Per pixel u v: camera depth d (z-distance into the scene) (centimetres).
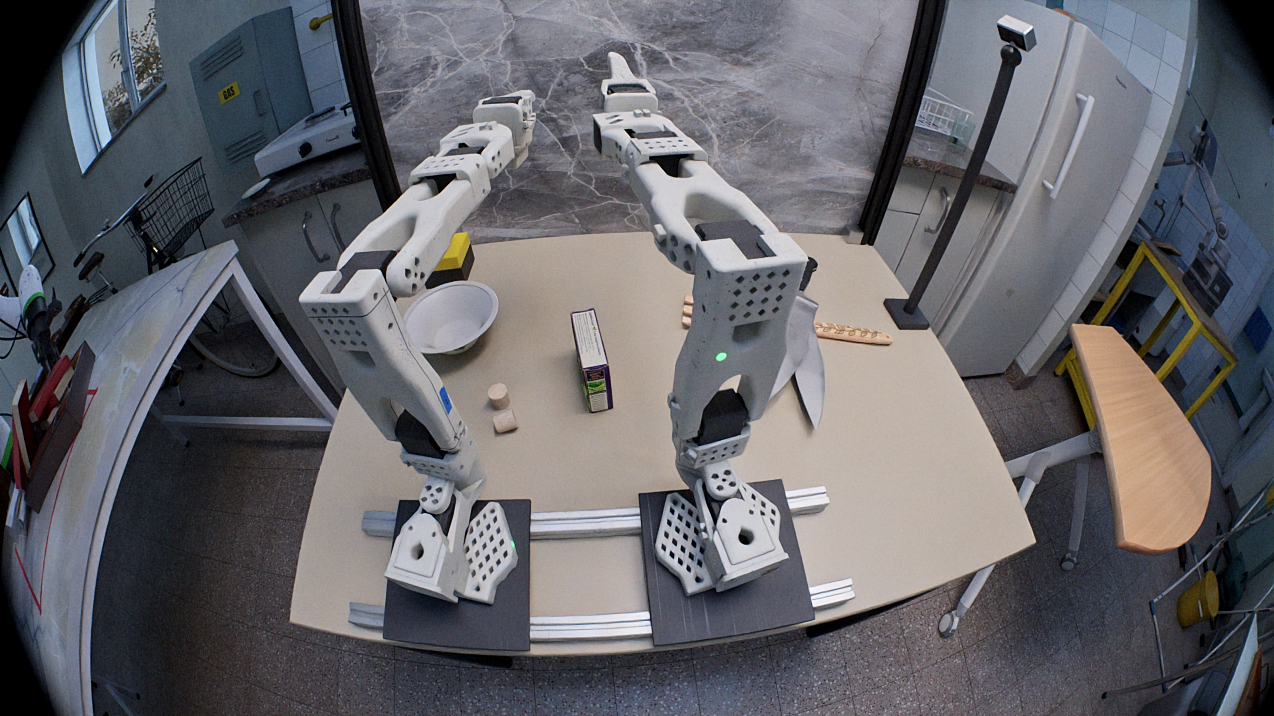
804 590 32.5
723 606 31.8
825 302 59.9
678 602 32.0
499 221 64.3
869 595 34.3
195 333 146.2
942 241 47.4
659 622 30.9
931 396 49.5
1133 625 74.9
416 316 49.4
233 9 48.6
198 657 64.1
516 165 35.1
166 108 58.7
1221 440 126.8
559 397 47.7
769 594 32.4
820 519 39.4
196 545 89.8
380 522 35.2
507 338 53.2
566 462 42.7
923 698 81.1
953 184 88.2
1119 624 77.8
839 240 71.6
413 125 48.7
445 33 39.3
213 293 54.5
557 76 47.6
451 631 29.0
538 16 40.3
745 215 22.7
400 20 35.8
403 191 56.6
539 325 54.8
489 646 28.7
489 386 48.3
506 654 31.1
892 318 58.5
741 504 30.1
